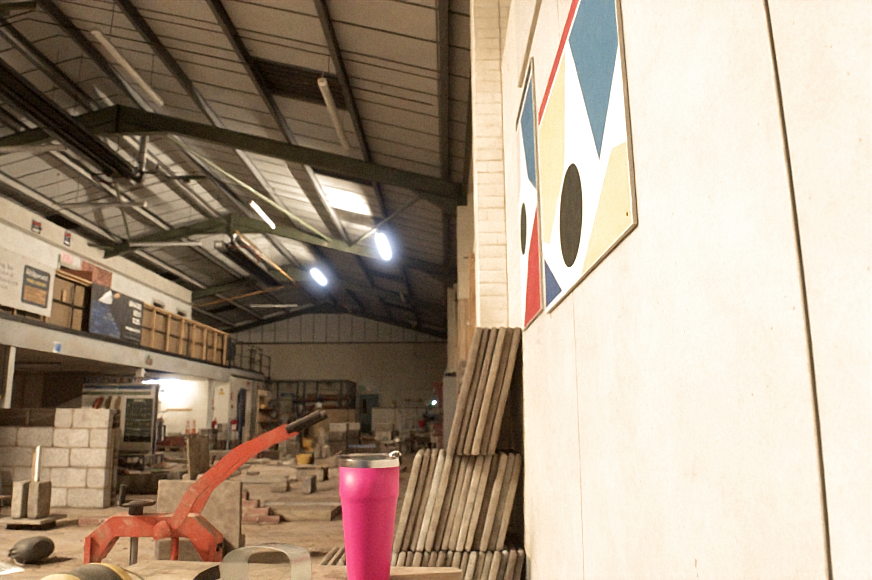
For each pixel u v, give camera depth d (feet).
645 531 3.432
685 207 2.839
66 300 41.234
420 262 54.070
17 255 35.521
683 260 2.872
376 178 34.193
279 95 30.220
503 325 12.047
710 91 2.540
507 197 12.091
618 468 3.991
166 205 51.085
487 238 12.361
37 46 29.767
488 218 12.439
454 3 20.178
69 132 30.928
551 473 6.587
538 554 7.536
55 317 39.991
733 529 2.355
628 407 3.770
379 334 97.882
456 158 32.474
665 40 3.051
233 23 24.717
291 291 88.559
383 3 21.108
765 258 2.117
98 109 35.986
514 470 9.773
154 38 27.271
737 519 2.322
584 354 4.983
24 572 13.582
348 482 3.394
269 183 45.229
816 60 1.787
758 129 2.148
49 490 19.356
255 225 54.822
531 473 8.163
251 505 20.714
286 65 27.059
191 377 65.775
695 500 2.731
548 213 6.462
